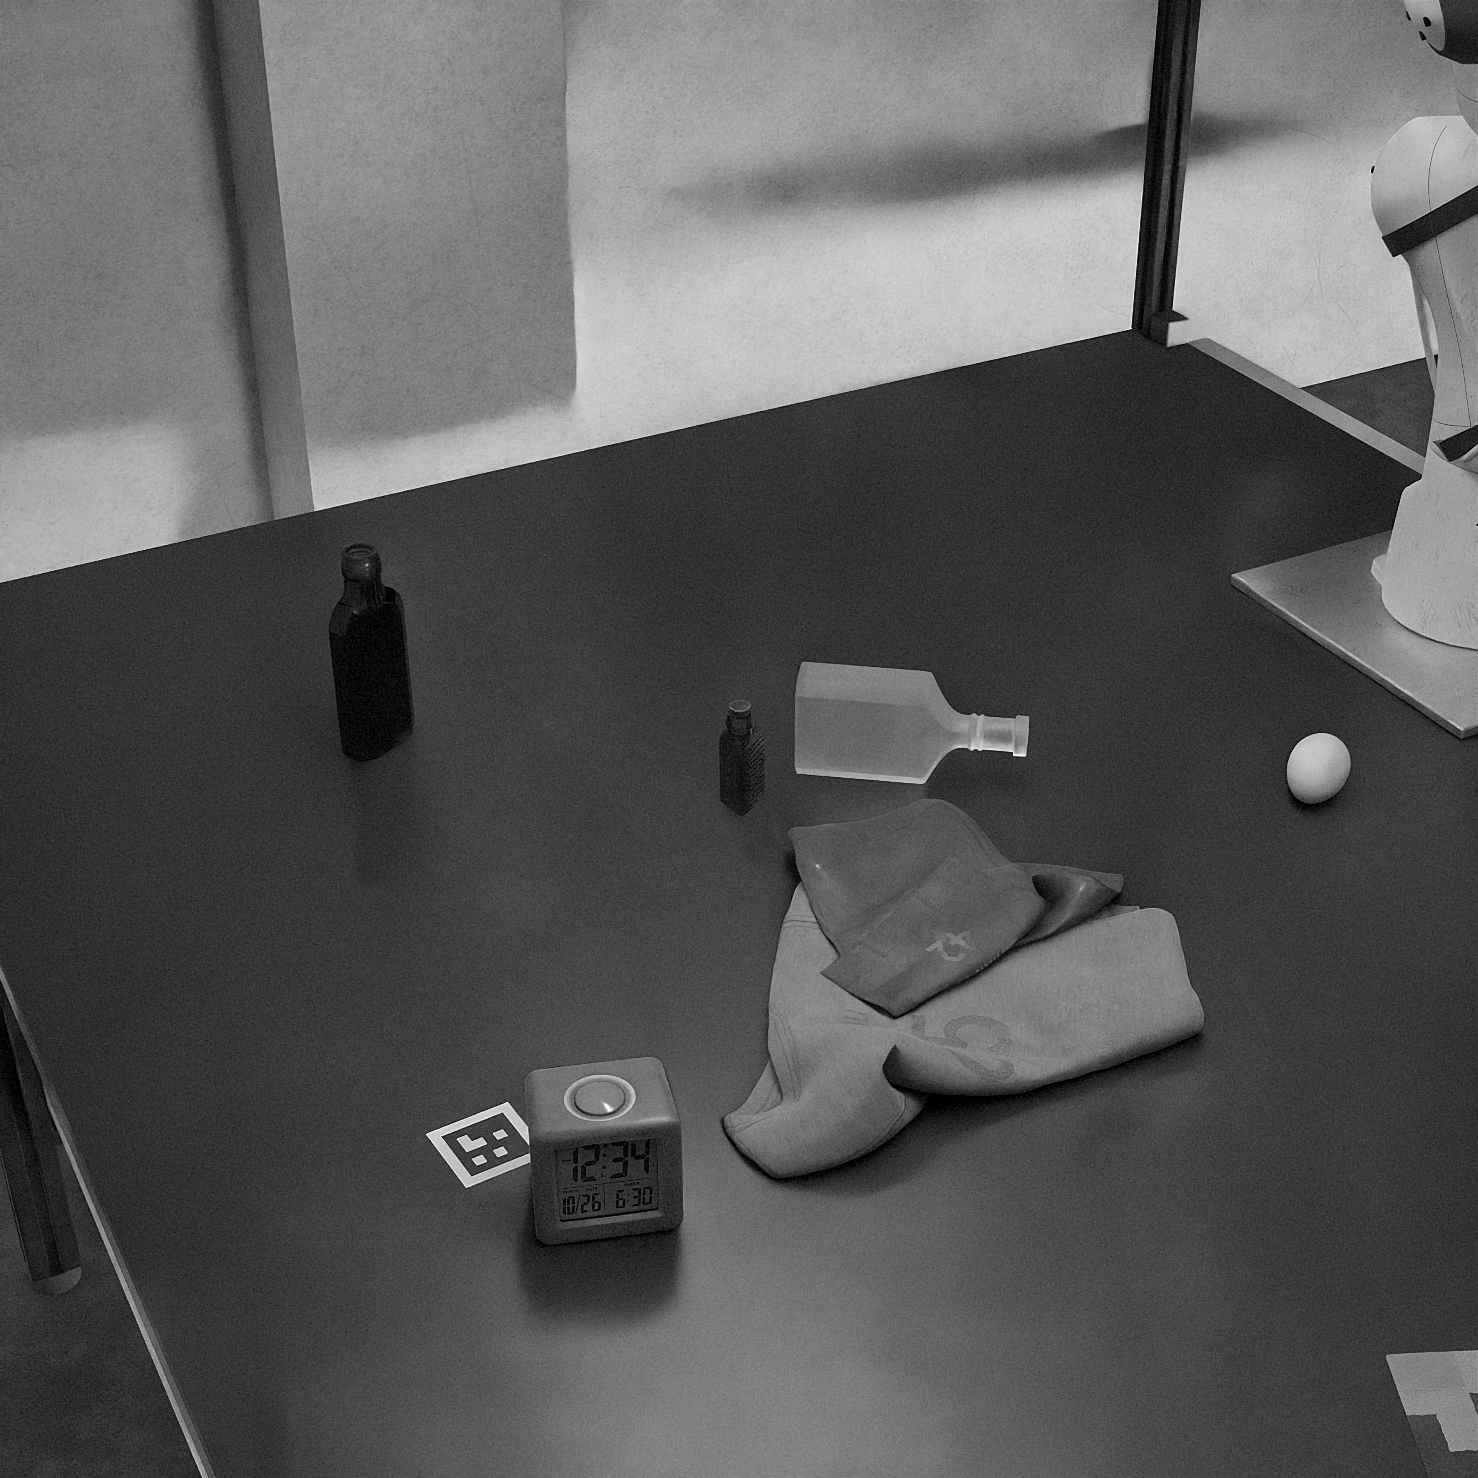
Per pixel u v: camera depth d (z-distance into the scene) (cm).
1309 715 173.2
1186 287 382.9
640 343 337.5
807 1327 121.4
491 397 231.8
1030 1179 130.8
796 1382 118.2
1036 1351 119.8
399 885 155.3
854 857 155.2
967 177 351.4
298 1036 141.9
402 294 221.8
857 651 181.6
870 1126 130.6
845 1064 131.3
